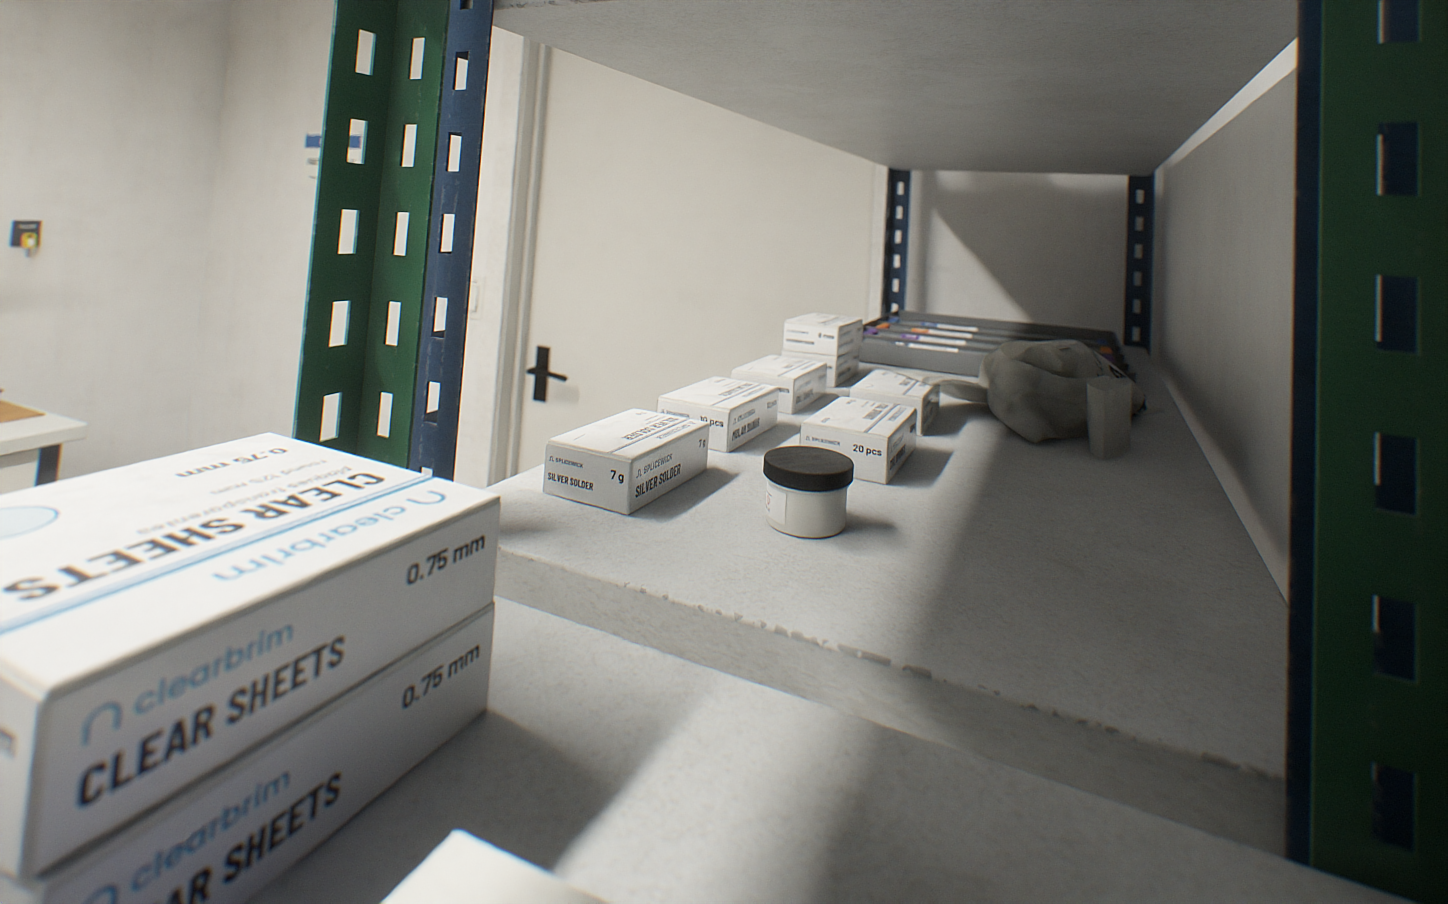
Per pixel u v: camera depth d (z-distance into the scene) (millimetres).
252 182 2389
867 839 221
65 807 158
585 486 462
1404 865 215
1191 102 600
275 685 198
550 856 210
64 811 158
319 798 208
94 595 191
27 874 153
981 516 478
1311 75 266
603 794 233
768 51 502
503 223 1940
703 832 221
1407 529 221
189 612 186
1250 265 620
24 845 153
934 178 1509
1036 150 1001
